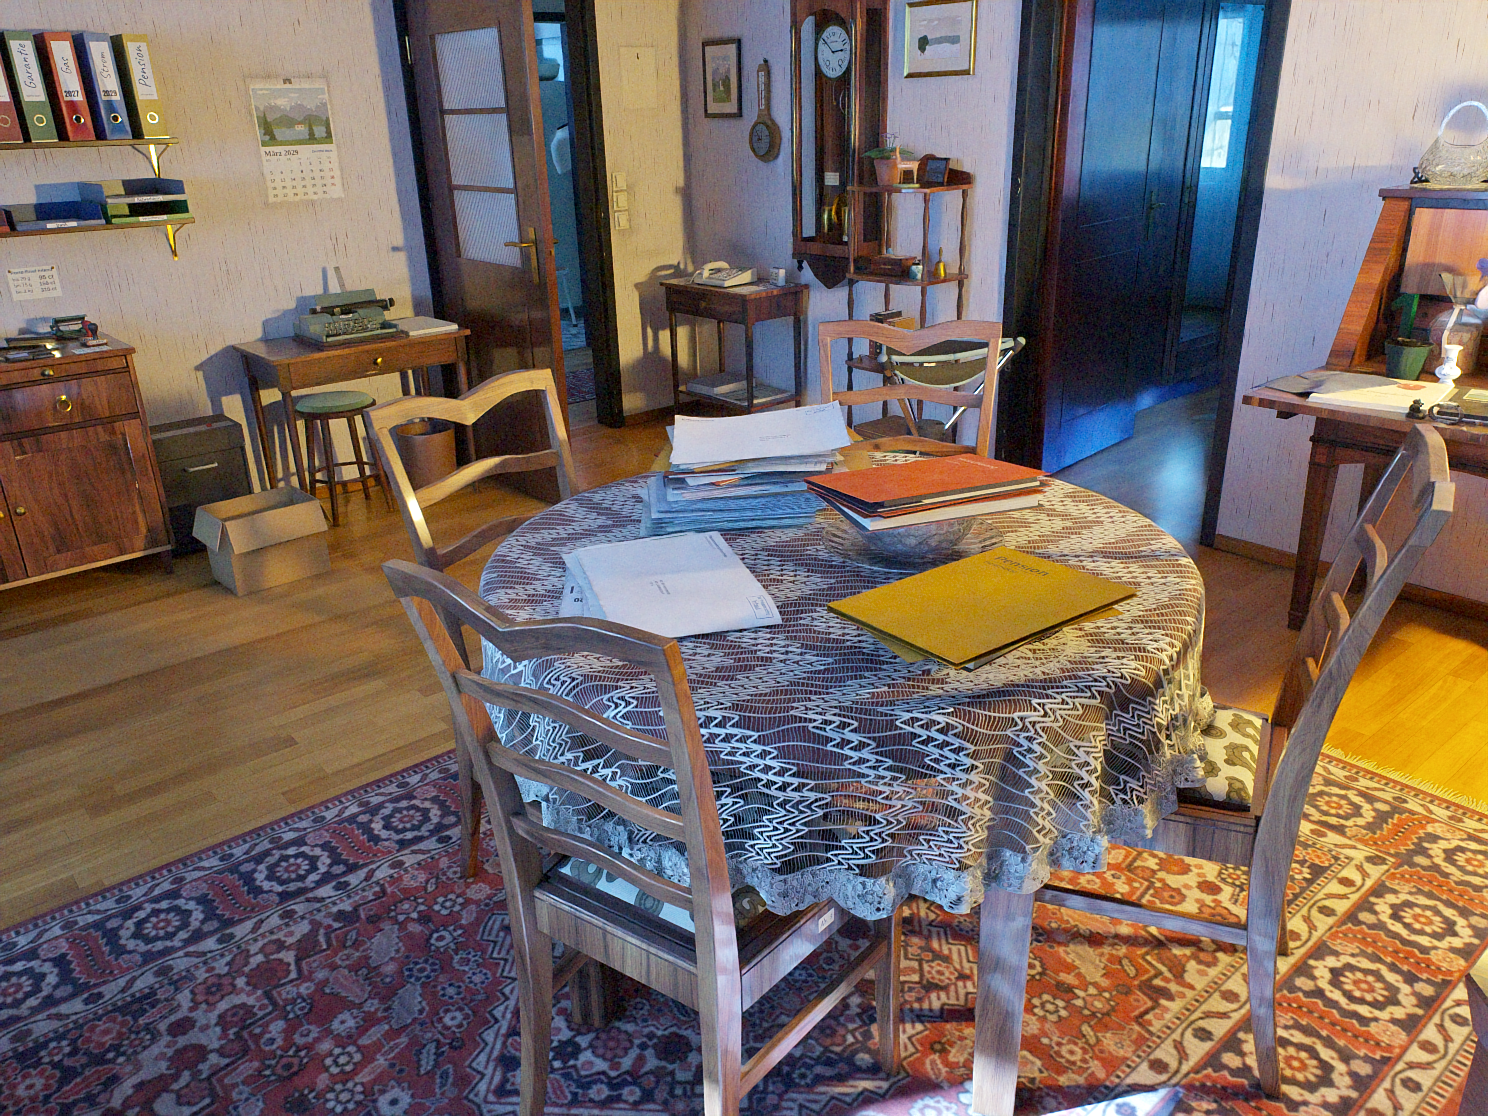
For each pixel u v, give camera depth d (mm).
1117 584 1566
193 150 4192
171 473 4159
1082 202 4472
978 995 1723
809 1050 1944
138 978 2163
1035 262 4399
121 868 2491
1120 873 2358
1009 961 1681
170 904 2362
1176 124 5212
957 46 4274
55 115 3747
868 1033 1976
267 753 2919
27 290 3973
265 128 4327
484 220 4531
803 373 5411
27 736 3042
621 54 5230
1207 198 5544
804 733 1409
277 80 4314
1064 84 4222
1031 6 4005
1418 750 2771
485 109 4285
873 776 1414
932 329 2684
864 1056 1929
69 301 4064
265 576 3926
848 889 1470
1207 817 1716
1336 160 3401
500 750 1473
